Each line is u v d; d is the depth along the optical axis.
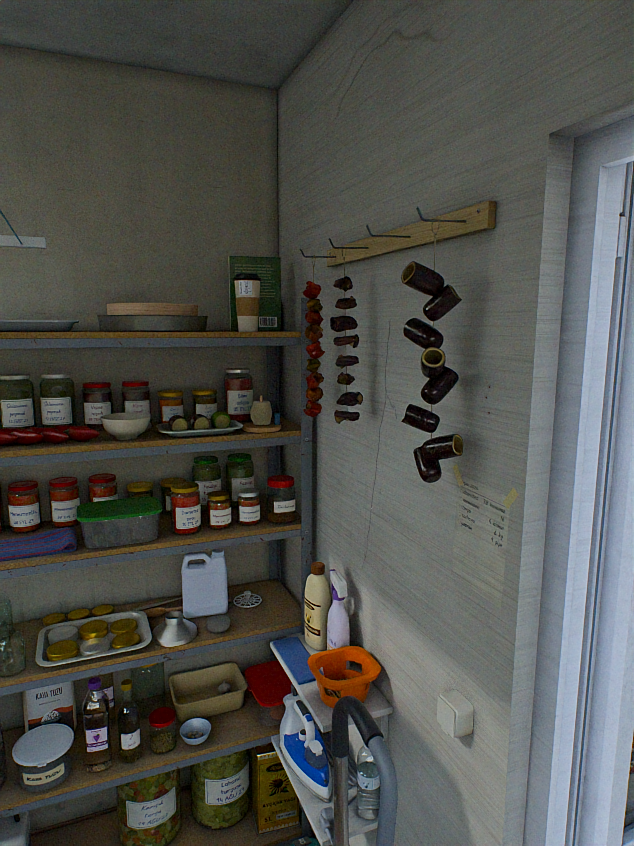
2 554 1.533
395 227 1.276
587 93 0.790
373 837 1.577
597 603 1.019
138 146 1.782
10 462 1.459
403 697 1.373
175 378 1.935
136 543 1.637
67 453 1.508
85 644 1.688
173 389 1.938
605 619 1.014
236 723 1.915
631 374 0.937
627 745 1.031
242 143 1.899
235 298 1.818
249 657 2.205
